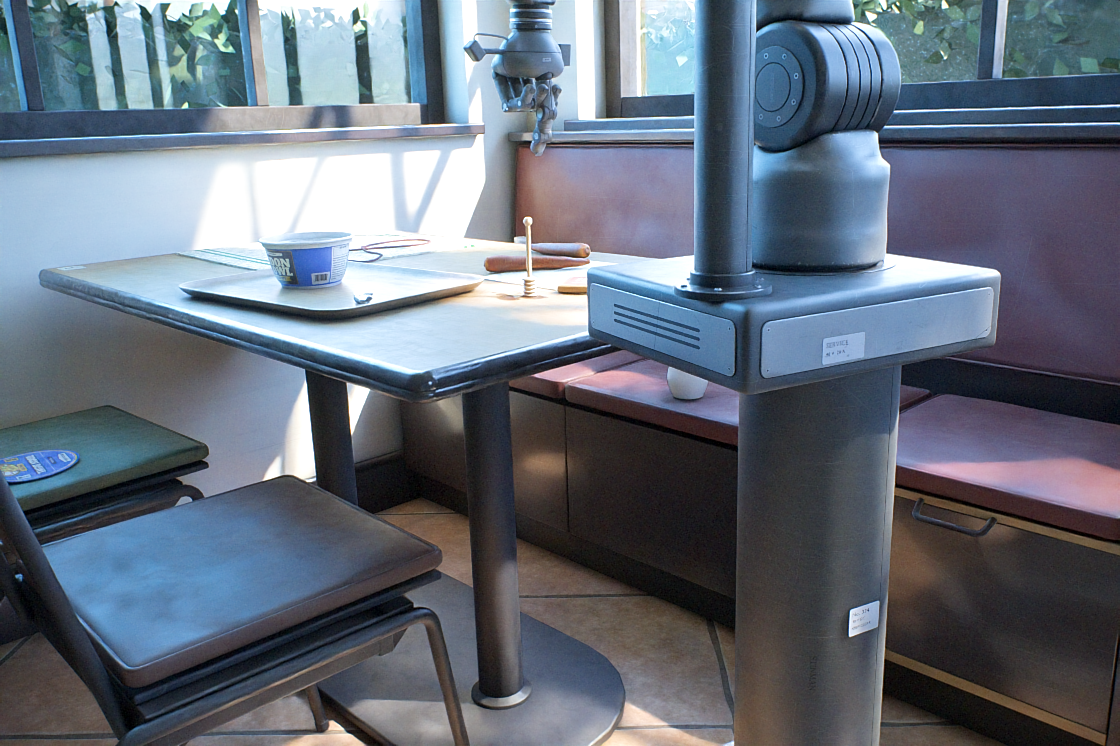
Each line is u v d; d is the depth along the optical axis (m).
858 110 0.955
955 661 1.498
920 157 1.805
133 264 1.822
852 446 0.989
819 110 0.926
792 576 1.036
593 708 1.593
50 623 1.141
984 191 1.728
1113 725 1.344
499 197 2.616
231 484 2.205
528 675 1.693
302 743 1.568
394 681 1.688
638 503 1.929
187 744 1.575
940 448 1.520
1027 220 1.679
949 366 1.889
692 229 2.204
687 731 1.567
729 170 0.843
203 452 1.579
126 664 0.950
